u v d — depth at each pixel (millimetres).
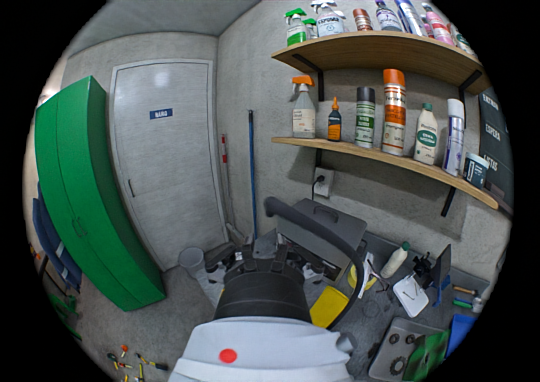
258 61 651
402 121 226
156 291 770
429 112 162
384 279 312
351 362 121
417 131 210
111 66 319
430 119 164
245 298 72
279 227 482
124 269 560
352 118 440
